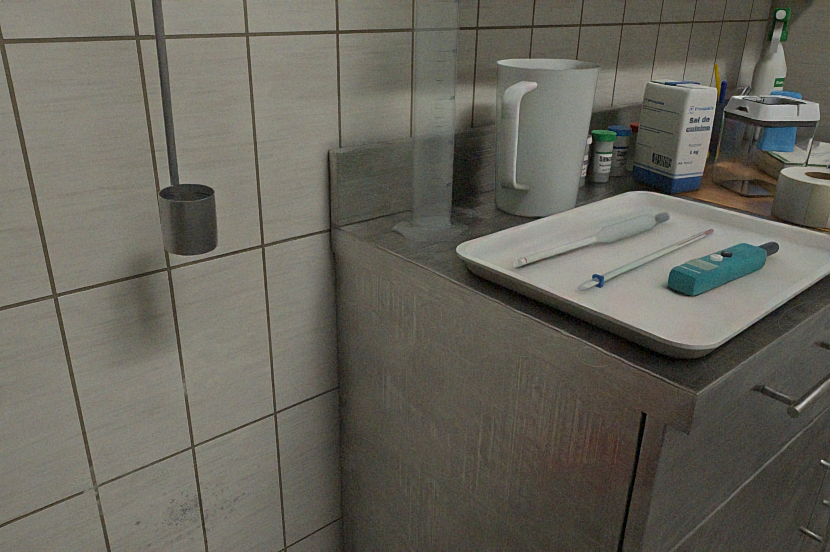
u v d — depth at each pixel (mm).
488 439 749
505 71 872
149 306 762
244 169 786
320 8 784
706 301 675
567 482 669
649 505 599
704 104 999
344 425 1008
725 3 1367
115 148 684
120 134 683
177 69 700
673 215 933
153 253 746
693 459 633
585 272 740
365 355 911
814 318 665
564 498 678
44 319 692
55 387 722
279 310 882
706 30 1352
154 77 688
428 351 797
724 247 821
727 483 727
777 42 1340
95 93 656
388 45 863
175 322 790
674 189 1039
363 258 848
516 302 674
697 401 530
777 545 983
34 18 604
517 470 724
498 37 984
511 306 666
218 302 819
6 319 668
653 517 613
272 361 901
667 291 696
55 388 722
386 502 965
